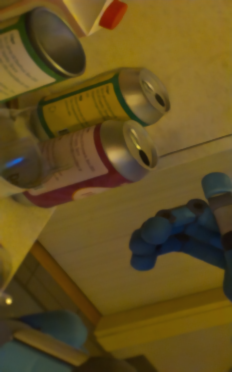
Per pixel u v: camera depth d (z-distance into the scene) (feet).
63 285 8.347
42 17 2.521
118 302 8.541
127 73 2.805
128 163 2.499
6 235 2.513
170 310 8.239
